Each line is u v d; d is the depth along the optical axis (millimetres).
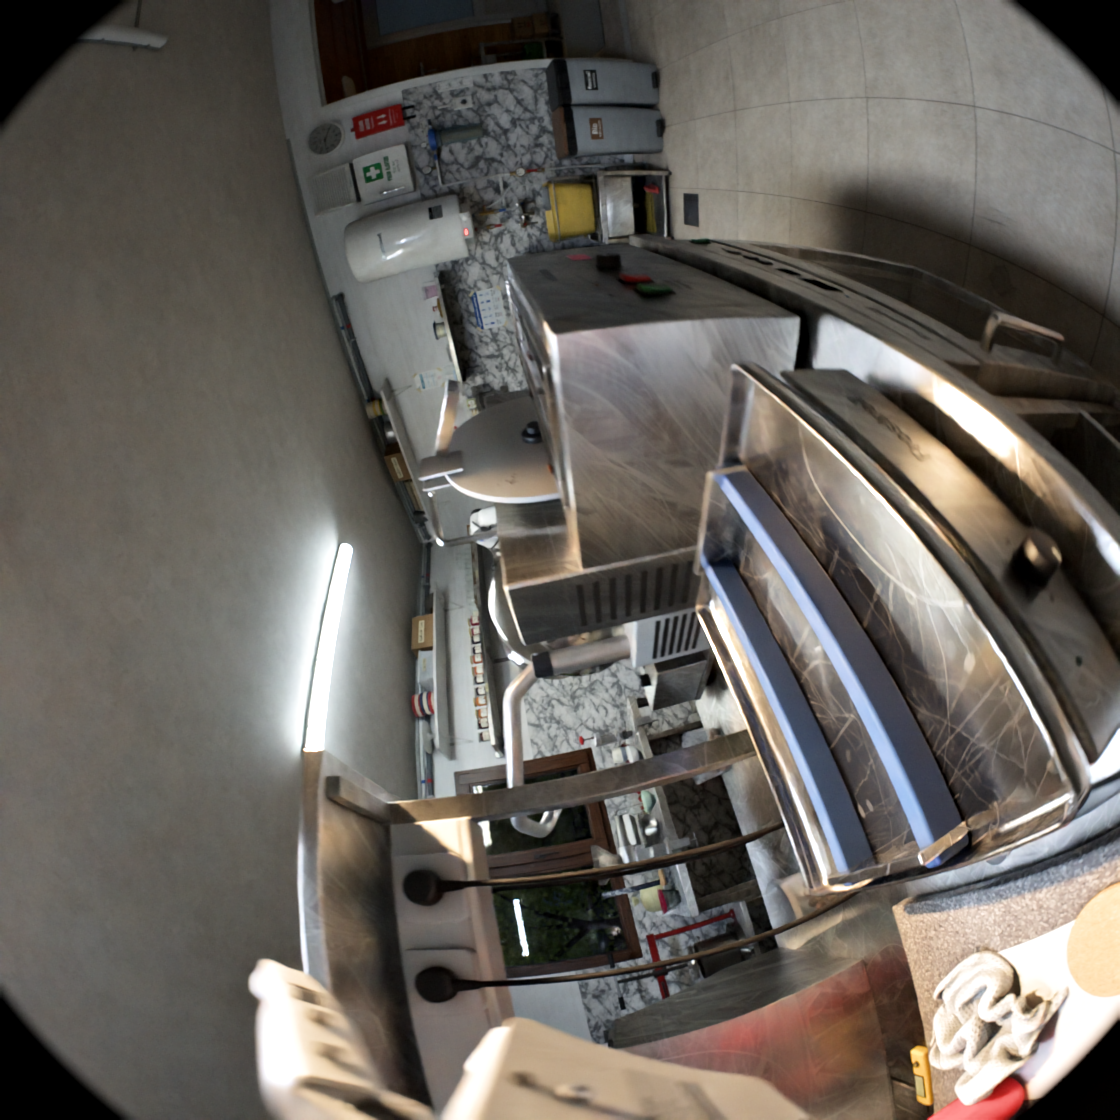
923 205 659
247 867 916
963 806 138
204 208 1000
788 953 499
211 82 635
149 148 530
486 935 349
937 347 264
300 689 1622
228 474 1364
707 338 335
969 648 143
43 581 491
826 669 274
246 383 1510
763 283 379
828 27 447
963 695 147
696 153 1592
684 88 1348
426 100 1631
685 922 1882
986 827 119
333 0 946
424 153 1916
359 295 2523
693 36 1004
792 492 282
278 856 1088
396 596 3200
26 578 436
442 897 361
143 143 485
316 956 238
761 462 315
